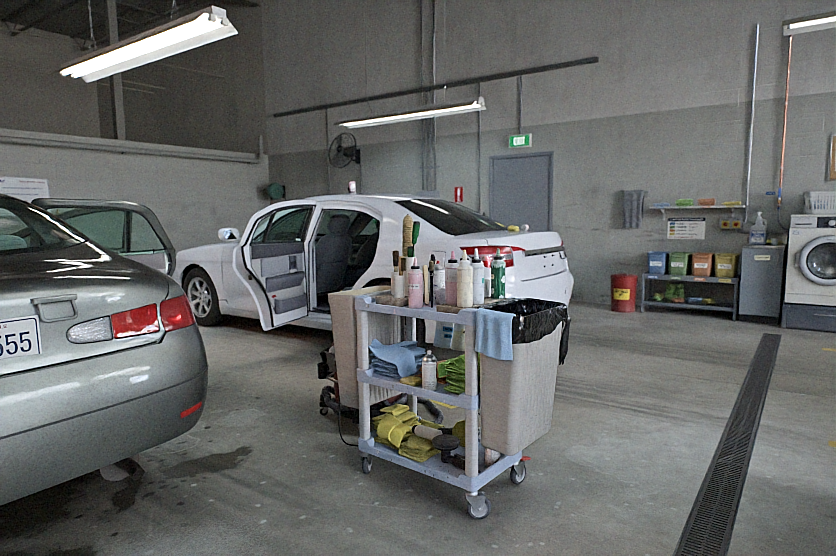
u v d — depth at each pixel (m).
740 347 4.986
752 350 4.873
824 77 5.852
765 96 6.173
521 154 7.940
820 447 2.865
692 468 2.648
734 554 1.981
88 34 14.257
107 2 8.568
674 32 6.636
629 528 2.152
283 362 4.669
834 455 2.769
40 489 1.762
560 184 7.665
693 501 2.347
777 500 2.346
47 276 1.902
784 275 6.249
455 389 2.285
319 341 5.435
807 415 3.313
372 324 2.630
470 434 2.170
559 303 2.282
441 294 2.432
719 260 6.256
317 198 5.342
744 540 2.064
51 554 2.032
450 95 8.540
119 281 2.045
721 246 6.588
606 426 3.182
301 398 3.739
